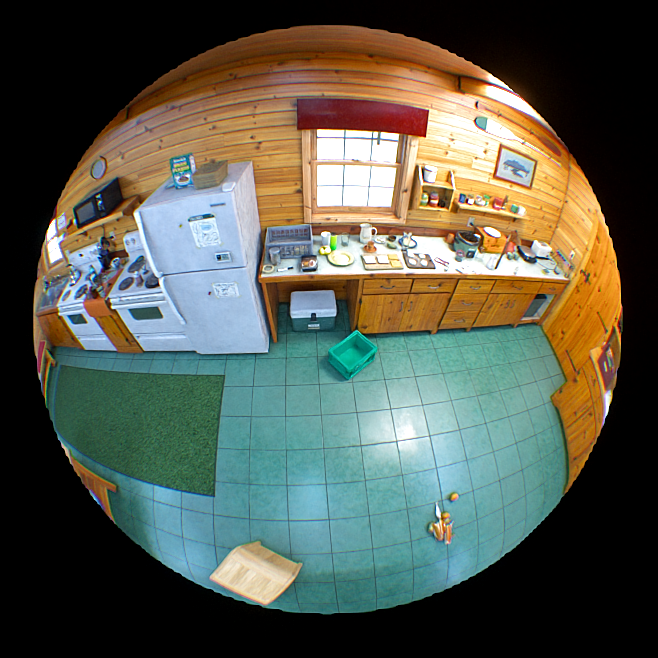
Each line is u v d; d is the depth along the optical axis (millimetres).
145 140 1572
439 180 2173
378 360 2725
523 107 747
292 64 1327
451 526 1574
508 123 1589
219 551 1419
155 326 2380
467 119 1673
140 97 944
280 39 690
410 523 1659
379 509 1765
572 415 1828
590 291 1962
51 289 2273
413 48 721
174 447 2018
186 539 1430
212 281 1947
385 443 2155
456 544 1445
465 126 1735
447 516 1611
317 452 2105
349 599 1131
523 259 2531
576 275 2217
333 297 2839
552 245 2637
